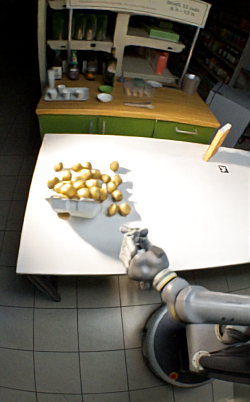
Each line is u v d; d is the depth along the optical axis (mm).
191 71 3948
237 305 387
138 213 855
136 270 487
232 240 843
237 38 2286
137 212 857
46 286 889
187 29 3930
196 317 394
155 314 1187
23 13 3448
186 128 1253
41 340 1149
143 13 979
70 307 1309
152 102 1221
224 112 1732
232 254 803
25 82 3013
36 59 3747
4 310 1211
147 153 1074
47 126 1152
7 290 1293
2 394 859
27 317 1218
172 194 939
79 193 750
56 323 1232
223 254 798
